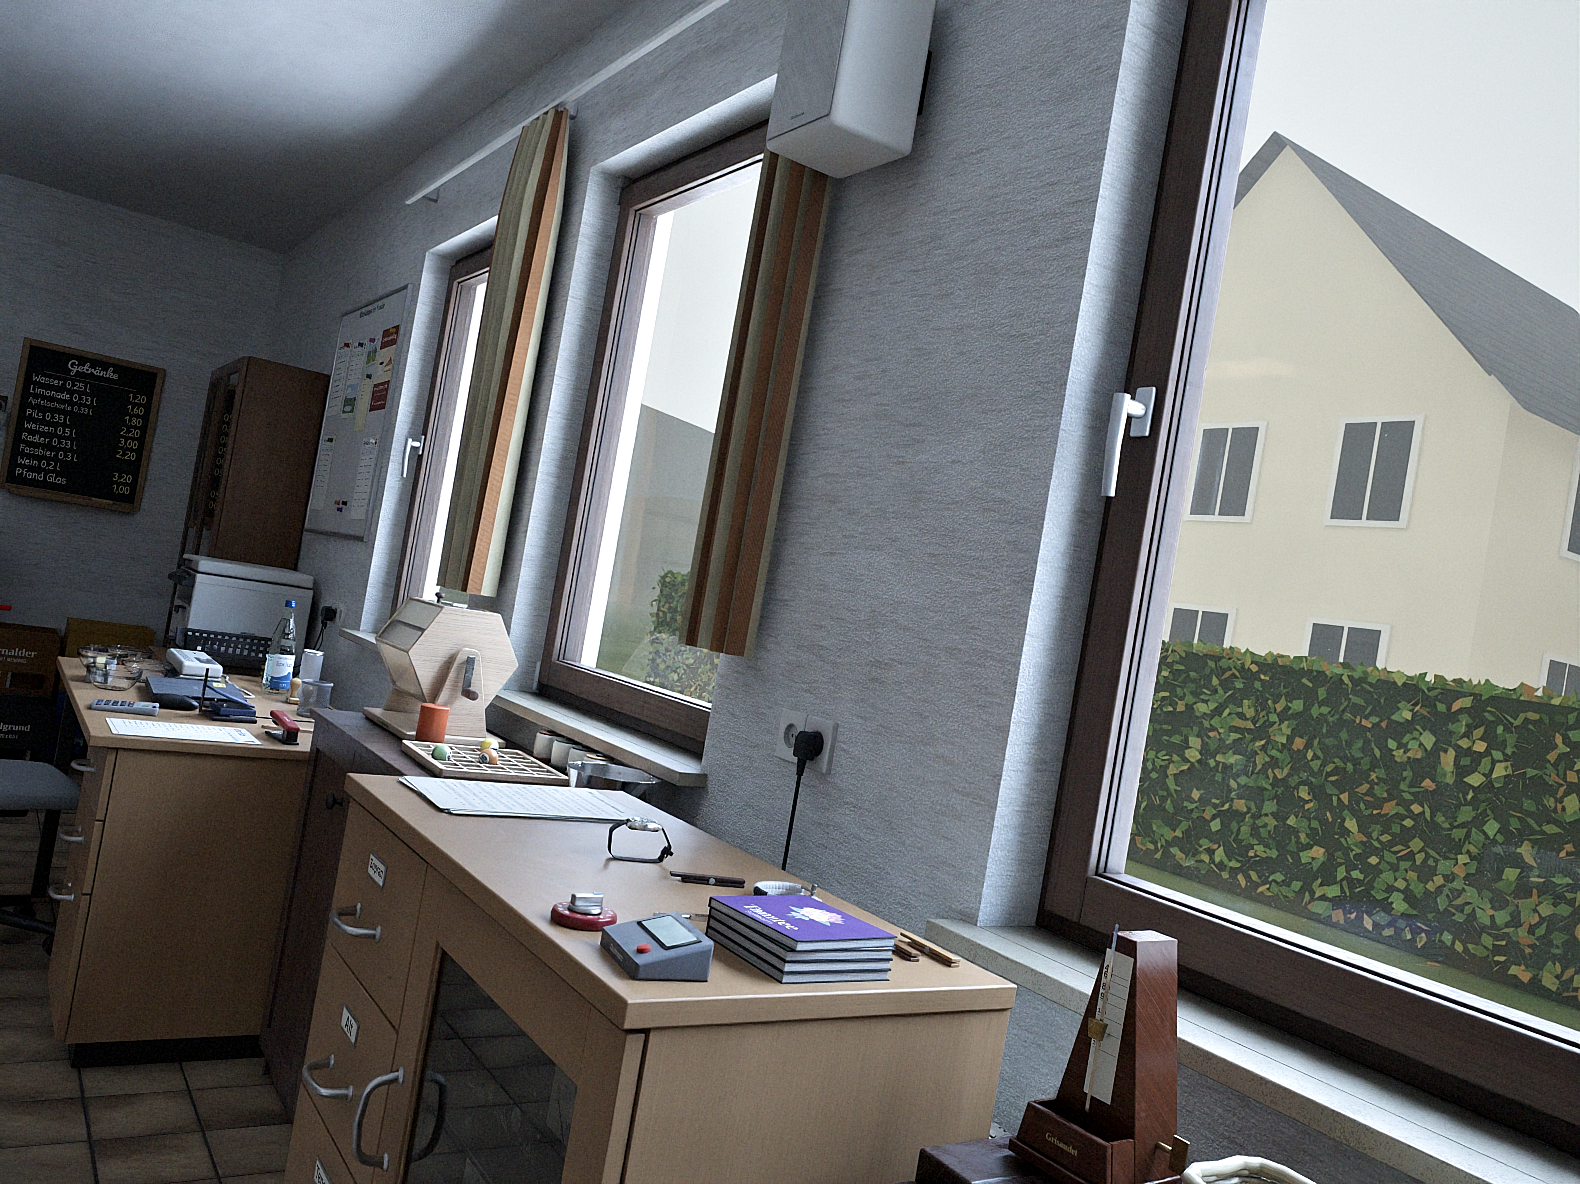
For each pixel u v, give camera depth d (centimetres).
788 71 187.0
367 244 488.7
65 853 430.3
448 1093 139.7
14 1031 284.0
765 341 200.8
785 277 201.3
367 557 419.0
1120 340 161.4
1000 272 170.7
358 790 169.3
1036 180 167.4
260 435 492.6
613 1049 101.7
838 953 114.0
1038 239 165.3
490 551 302.5
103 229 594.1
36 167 549.3
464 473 313.7
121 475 605.2
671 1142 103.2
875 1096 115.1
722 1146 106.1
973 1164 108.0
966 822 159.9
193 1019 282.4
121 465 604.9
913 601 175.6
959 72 185.3
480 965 127.5
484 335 318.8
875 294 194.7
